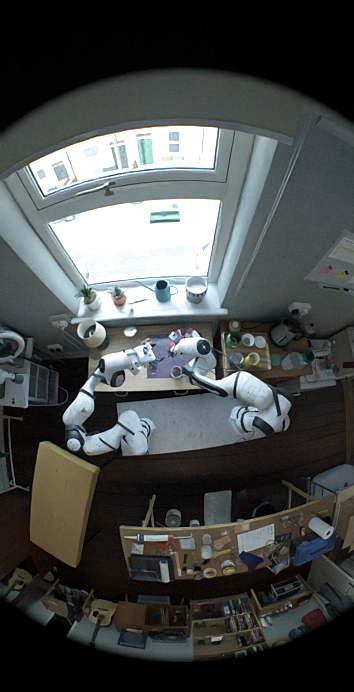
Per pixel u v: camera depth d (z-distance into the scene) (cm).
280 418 70.5
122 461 186.4
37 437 187.7
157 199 65.1
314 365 159.4
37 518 101.1
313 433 193.9
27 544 112.8
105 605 109.8
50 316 114.8
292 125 17.4
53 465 113.9
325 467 183.4
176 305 124.2
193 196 63.8
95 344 118.2
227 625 81.2
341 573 83.3
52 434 189.6
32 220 58.2
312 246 64.7
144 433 103.8
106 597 131.4
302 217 51.0
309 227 54.9
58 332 142.8
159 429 136.5
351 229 48.5
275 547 101.0
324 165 27.2
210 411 139.8
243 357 131.1
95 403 199.5
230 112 18.2
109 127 20.5
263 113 16.4
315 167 29.3
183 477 183.9
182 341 97.4
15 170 21.3
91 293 116.6
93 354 135.1
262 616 86.1
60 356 200.7
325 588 82.1
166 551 102.8
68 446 81.2
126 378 131.7
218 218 77.2
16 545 96.3
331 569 102.7
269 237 64.3
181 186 58.7
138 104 15.5
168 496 178.8
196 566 98.0
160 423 137.4
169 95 13.8
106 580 142.7
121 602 115.6
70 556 94.1
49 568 122.0
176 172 52.7
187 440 135.0
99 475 181.7
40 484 109.3
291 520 104.0
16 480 171.4
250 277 92.1
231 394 78.8
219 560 100.6
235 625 78.7
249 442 192.6
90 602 116.3
